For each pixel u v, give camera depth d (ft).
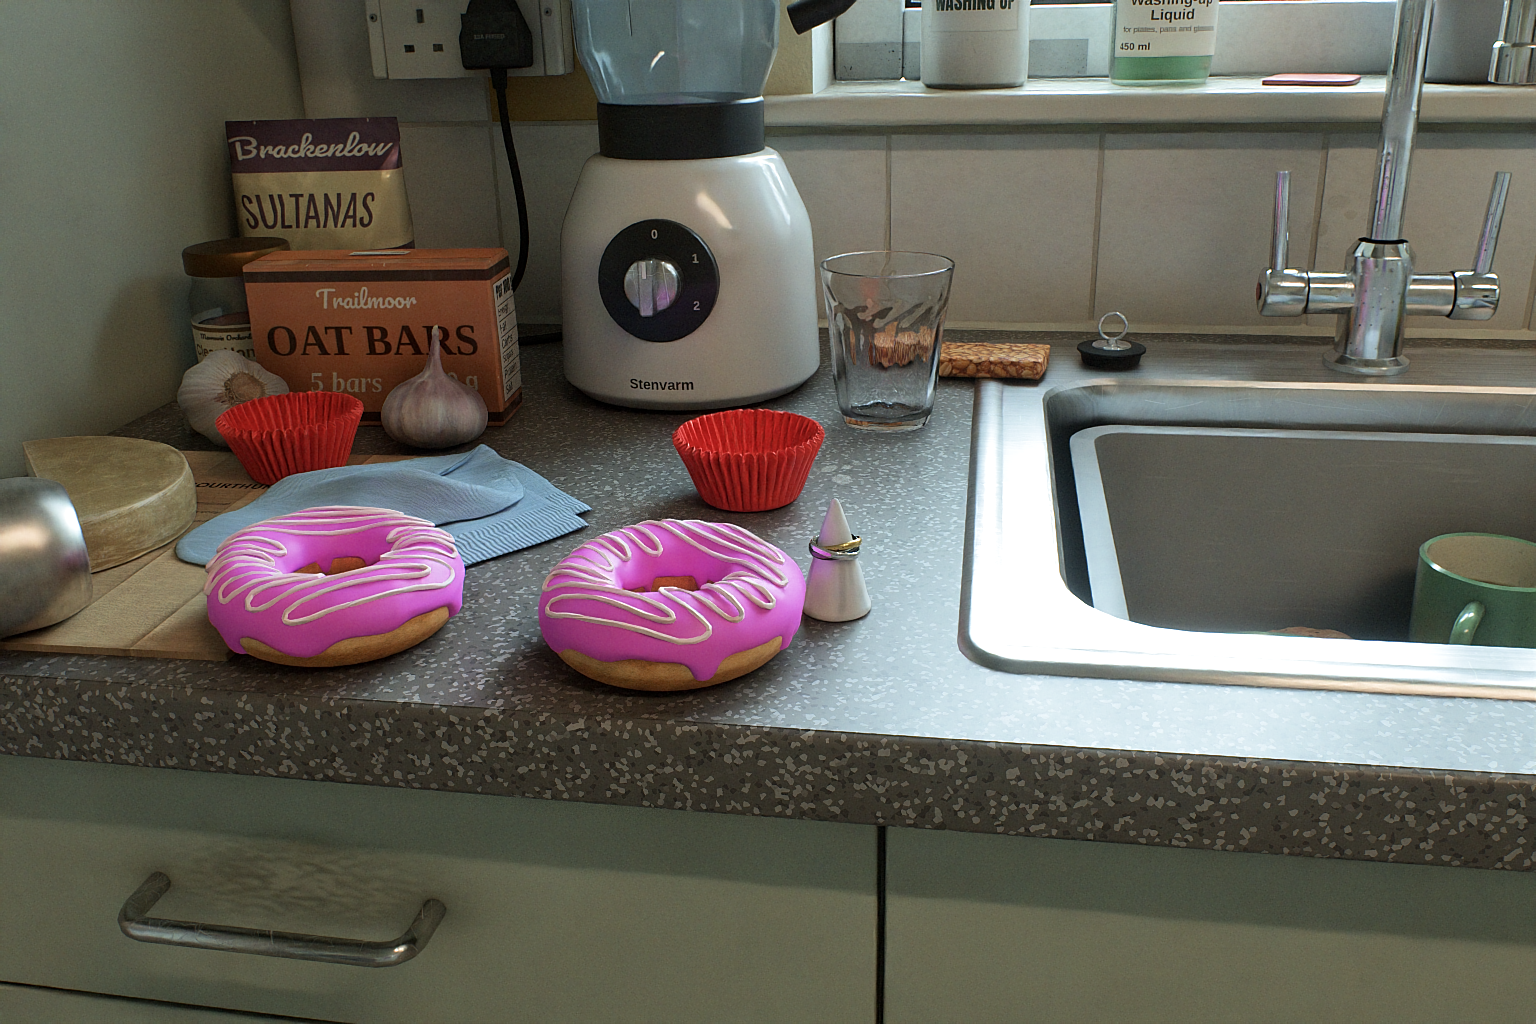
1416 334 3.069
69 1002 1.991
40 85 2.401
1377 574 2.701
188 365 2.895
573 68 3.170
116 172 2.625
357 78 3.283
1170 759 1.429
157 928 1.744
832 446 2.433
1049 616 1.735
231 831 1.804
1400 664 1.586
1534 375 2.722
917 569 1.907
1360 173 2.970
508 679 1.630
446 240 3.402
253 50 3.095
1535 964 1.537
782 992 1.743
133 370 2.706
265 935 1.723
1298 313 2.771
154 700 1.633
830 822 1.630
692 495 2.214
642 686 1.559
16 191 2.353
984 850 1.607
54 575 1.688
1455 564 2.560
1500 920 1.523
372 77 3.276
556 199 3.313
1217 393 2.746
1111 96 2.933
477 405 2.454
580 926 1.760
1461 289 2.688
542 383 2.888
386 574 1.655
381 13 3.101
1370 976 1.581
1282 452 2.664
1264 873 1.553
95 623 1.783
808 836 1.643
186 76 2.841
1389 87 2.602
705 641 1.530
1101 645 1.654
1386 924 1.550
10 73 2.324
